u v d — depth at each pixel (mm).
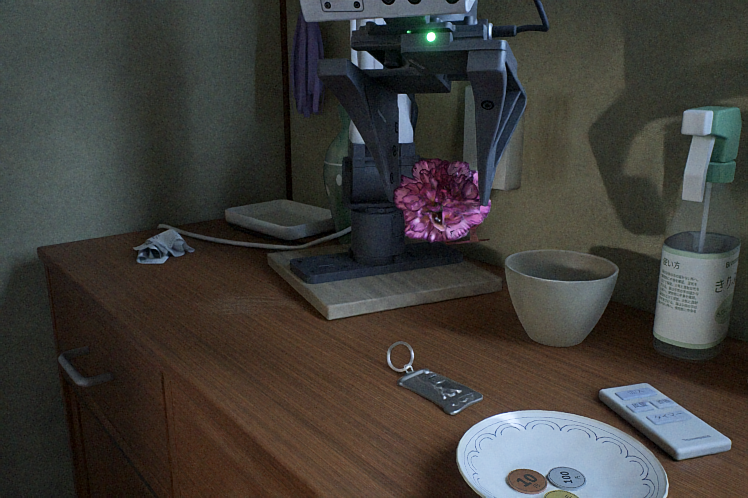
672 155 661
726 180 555
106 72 1005
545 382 545
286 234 962
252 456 491
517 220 829
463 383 543
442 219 464
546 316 589
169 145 1087
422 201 470
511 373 560
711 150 535
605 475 411
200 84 1098
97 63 995
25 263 990
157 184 1088
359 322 669
